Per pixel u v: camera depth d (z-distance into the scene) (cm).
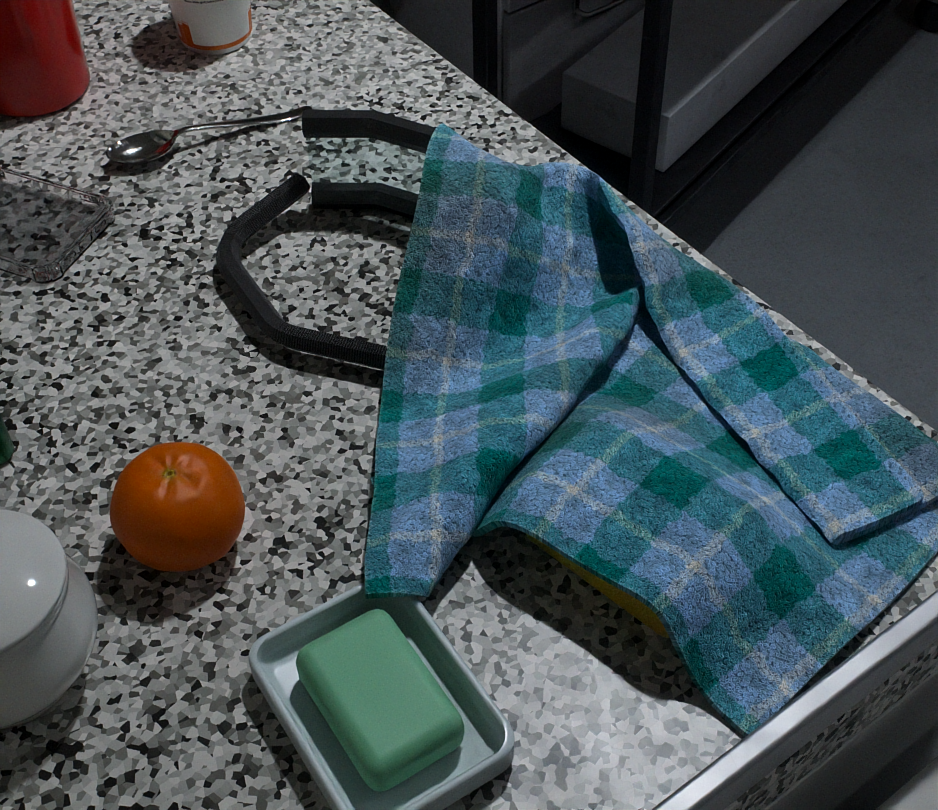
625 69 204.3
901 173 239.0
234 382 74.4
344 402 73.4
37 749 59.1
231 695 60.9
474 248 73.6
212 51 96.5
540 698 60.7
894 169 239.8
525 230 74.9
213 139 89.9
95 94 93.4
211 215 84.4
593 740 59.3
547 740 59.3
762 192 235.5
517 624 63.4
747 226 229.1
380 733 56.5
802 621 62.1
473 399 71.0
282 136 90.2
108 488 69.2
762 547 62.6
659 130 198.5
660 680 61.3
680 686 61.1
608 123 204.1
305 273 80.7
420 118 91.6
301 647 62.0
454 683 60.6
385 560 62.4
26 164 87.9
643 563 61.2
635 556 61.5
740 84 212.8
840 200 233.8
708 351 74.2
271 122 90.7
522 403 69.0
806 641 61.8
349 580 65.2
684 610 60.0
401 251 82.1
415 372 72.7
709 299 76.7
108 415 72.7
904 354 207.7
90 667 61.9
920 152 243.2
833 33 229.6
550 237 76.6
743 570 61.8
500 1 221.8
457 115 91.9
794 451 69.2
